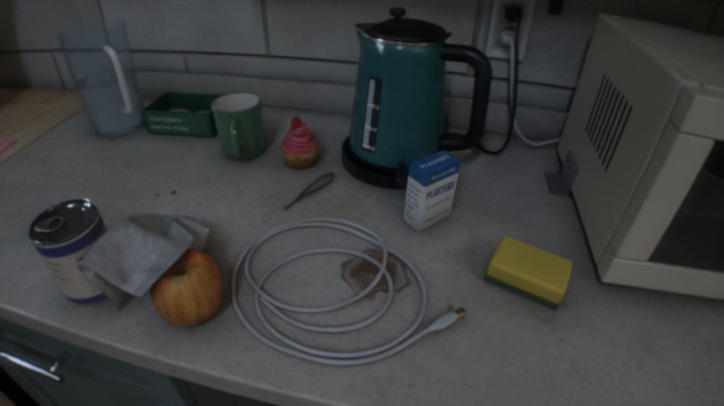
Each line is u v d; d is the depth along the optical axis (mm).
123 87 659
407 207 547
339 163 679
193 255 412
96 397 629
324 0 710
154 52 847
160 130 748
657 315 435
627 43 454
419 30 527
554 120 734
